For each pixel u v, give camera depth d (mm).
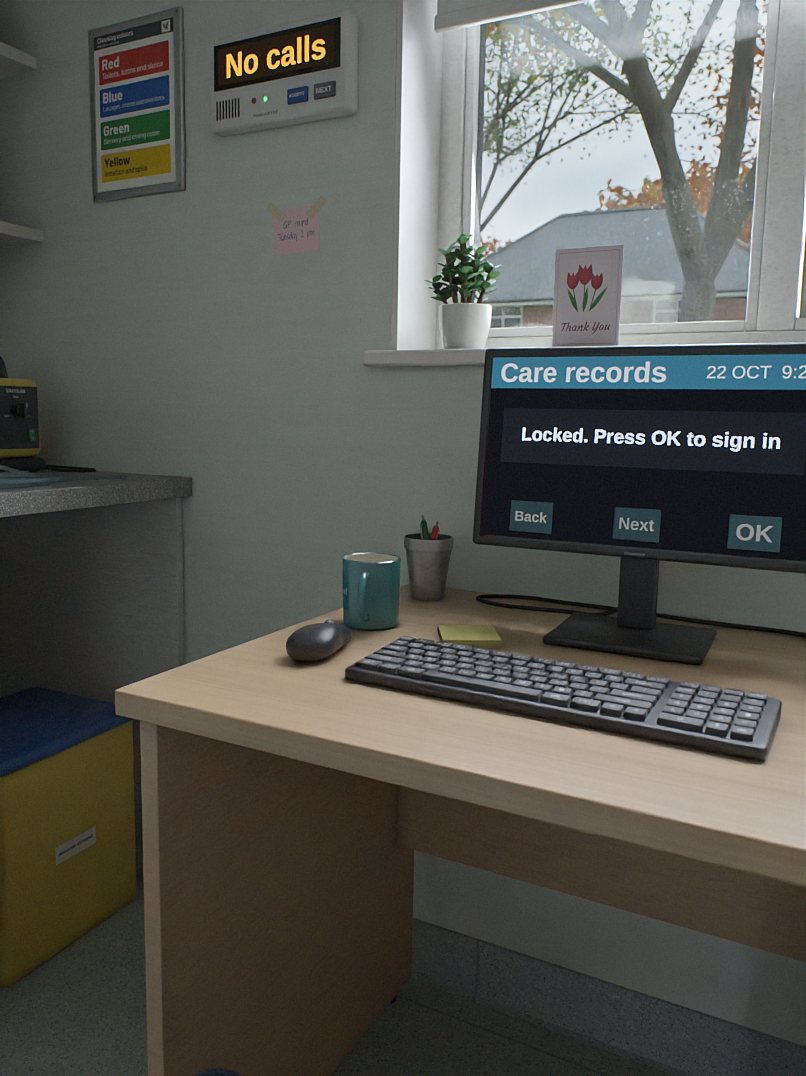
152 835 943
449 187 1555
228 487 1680
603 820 665
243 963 1098
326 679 954
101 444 1831
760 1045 1305
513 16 1391
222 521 1696
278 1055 1188
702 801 669
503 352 1196
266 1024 1155
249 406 1635
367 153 1459
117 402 1796
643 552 1115
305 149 1516
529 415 1179
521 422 1184
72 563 1879
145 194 1687
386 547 1525
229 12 1560
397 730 805
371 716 841
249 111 1518
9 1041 1402
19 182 1862
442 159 1556
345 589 1178
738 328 1360
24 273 1885
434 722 828
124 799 1757
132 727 1764
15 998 1504
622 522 1124
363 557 1228
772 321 1329
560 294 1324
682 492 1092
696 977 1344
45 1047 1390
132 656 1823
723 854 624
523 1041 1424
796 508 1035
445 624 1212
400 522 1506
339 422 1543
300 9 1490
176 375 1712
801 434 1031
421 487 1479
